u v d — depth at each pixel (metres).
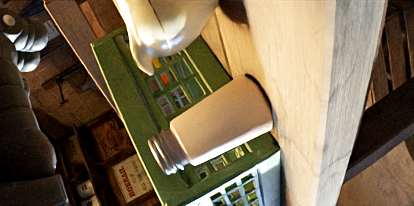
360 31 0.178
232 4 0.280
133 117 0.419
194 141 0.317
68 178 4.100
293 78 0.241
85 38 0.575
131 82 0.444
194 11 0.250
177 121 0.328
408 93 0.604
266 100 0.326
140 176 4.044
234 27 0.308
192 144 0.318
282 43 0.228
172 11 0.239
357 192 2.457
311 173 0.312
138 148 0.398
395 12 1.067
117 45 0.481
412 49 1.155
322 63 0.189
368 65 0.208
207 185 0.364
